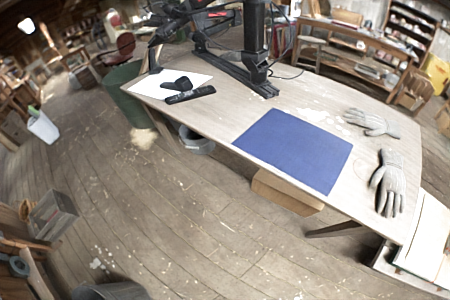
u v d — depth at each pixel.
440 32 0.928
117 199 1.162
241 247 0.920
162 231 1.007
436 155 1.101
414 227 0.469
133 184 1.240
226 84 0.667
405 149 0.409
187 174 1.269
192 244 0.948
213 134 0.503
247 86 0.640
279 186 0.893
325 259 0.799
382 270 0.451
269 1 0.332
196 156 1.364
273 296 0.689
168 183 1.231
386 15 1.629
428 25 0.994
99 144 1.544
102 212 1.092
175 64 0.853
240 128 0.510
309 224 0.965
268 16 5.915
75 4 2.159
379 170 0.357
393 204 0.300
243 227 1.002
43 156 1.532
